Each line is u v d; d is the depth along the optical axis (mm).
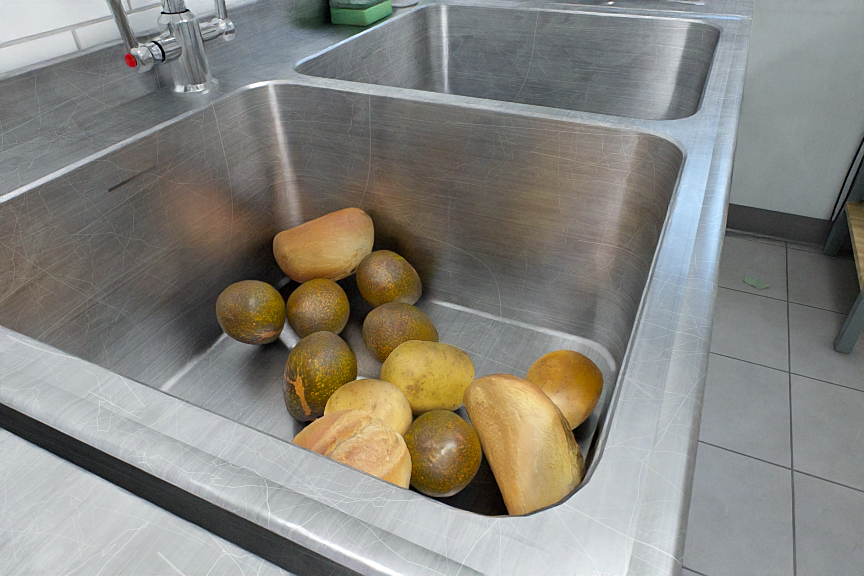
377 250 770
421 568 214
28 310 501
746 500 1244
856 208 1825
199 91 654
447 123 633
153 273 612
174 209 620
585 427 597
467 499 533
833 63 1722
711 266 364
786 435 1378
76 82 584
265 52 793
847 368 1548
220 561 219
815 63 1740
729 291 1827
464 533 227
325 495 242
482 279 721
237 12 753
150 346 627
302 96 696
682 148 515
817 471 1297
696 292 343
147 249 599
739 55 726
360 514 234
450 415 516
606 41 954
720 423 1411
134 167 567
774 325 1693
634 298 617
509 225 665
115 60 616
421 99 633
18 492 245
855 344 1621
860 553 1146
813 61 1740
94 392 291
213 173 660
